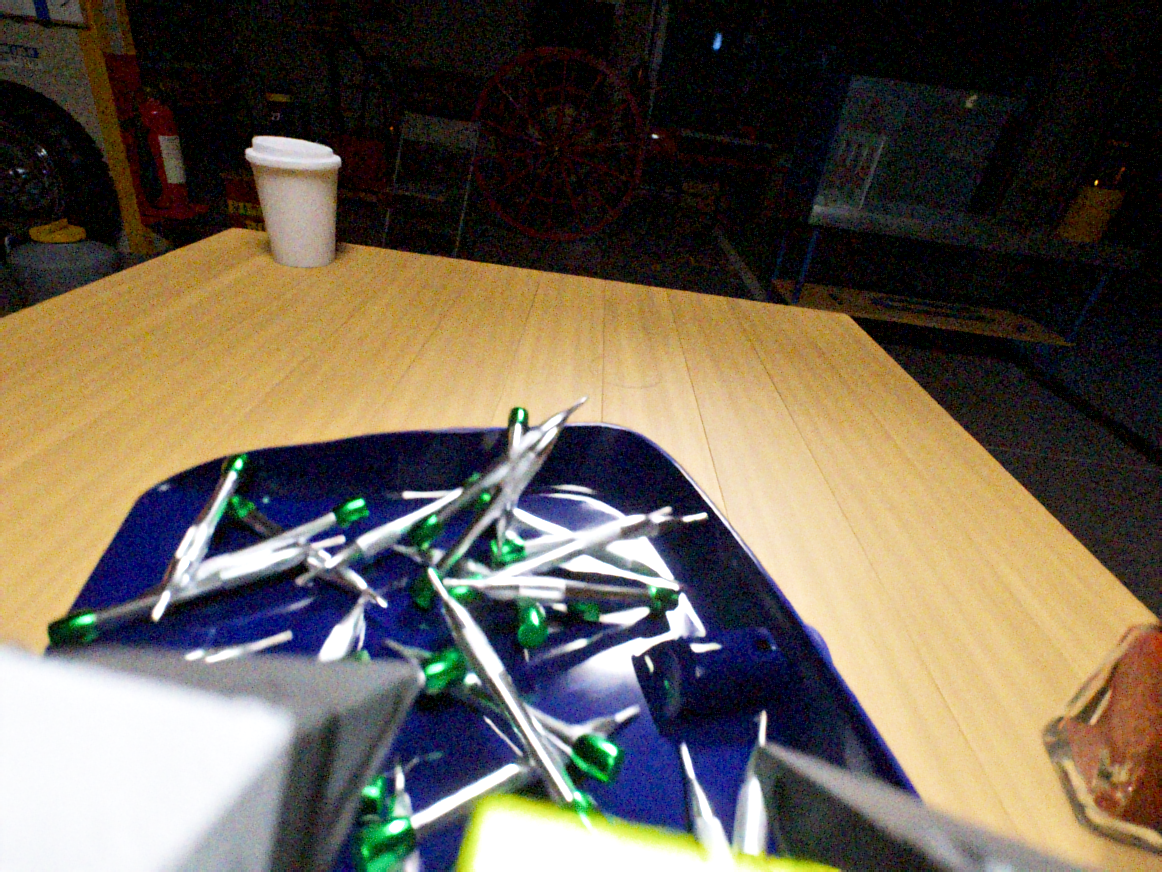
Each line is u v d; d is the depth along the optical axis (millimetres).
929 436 506
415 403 444
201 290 578
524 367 521
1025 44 6483
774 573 333
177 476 327
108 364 436
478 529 267
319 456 330
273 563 263
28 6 2354
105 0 2425
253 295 583
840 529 376
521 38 6731
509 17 6641
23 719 51
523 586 239
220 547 290
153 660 76
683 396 512
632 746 223
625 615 277
